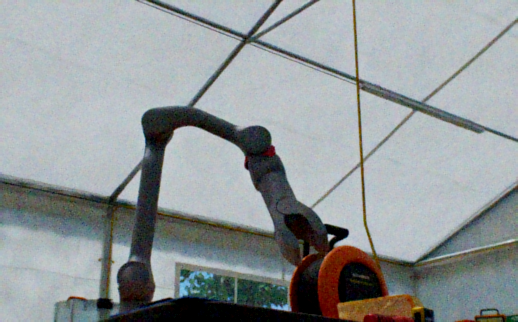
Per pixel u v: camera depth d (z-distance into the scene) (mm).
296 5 4566
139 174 5408
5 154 4939
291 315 1329
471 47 5177
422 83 5364
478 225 6831
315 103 5253
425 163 6089
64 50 4398
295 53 4798
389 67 5161
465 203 6717
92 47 4433
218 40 4633
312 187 5973
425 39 5021
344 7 4659
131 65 4610
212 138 5285
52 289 5034
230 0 4424
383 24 4836
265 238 6234
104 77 4628
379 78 5230
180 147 5286
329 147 5642
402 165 6032
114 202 5470
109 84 4681
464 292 6748
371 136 5664
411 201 6469
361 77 5176
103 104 4797
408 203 6482
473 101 5650
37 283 4982
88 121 4880
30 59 4387
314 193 6042
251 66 4860
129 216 5524
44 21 4218
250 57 4800
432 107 5502
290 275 6285
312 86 5125
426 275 7100
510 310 6382
